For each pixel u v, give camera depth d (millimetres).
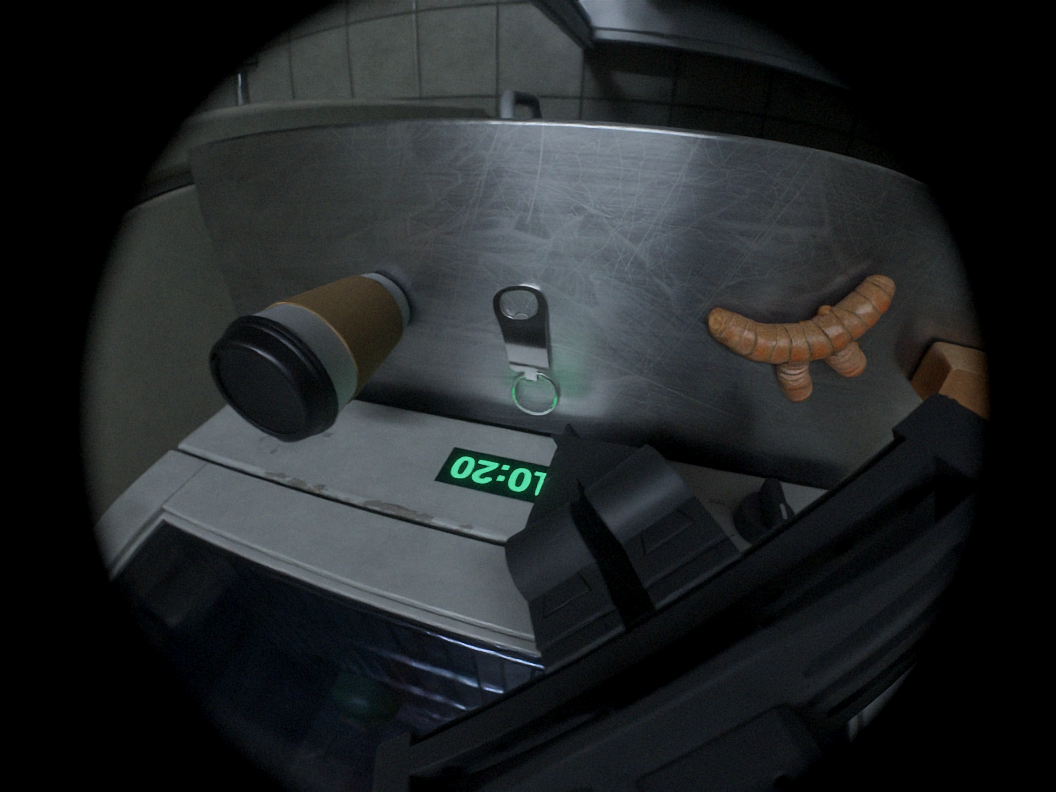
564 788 55
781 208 168
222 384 176
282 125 369
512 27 761
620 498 87
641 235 192
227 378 173
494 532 206
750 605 65
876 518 62
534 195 193
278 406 177
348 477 232
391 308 225
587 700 70
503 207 200
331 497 224
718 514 218
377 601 178
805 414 225
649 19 597
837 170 151
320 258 245
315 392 169
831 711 67
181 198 288
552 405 261
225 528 199
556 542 89
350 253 238
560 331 234
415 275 236
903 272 166
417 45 819
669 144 165
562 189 188
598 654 72
